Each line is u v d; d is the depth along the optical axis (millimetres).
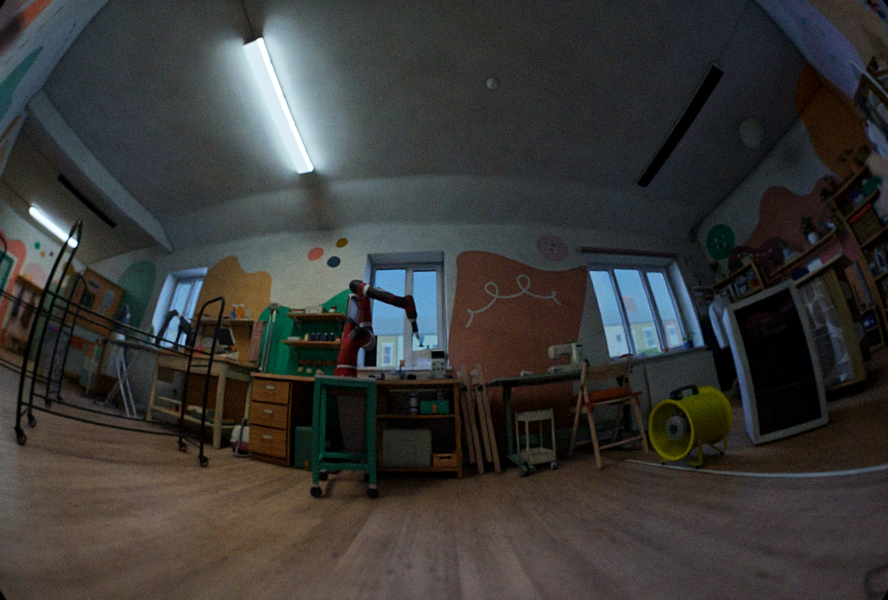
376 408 1813
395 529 824
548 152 2492
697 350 2564
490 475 1665
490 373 2493
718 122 1613
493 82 1769
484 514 968
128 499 379
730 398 2192
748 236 2299
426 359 2210
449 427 2277
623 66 1452
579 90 1773
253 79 1462
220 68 1249
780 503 242
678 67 1272
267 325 2629
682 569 274
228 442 1992
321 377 1372
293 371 2435
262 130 1969
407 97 1927
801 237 1398
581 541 588
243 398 2271
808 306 748
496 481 1497
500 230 3206
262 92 1553
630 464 1268
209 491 782
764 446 623
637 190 2864
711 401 956
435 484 1509
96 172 1342
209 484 860
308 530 709
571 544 586
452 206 3102
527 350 2591
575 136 2259
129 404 1989
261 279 2871
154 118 1349
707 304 2830
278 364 2455
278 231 3143
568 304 2810
